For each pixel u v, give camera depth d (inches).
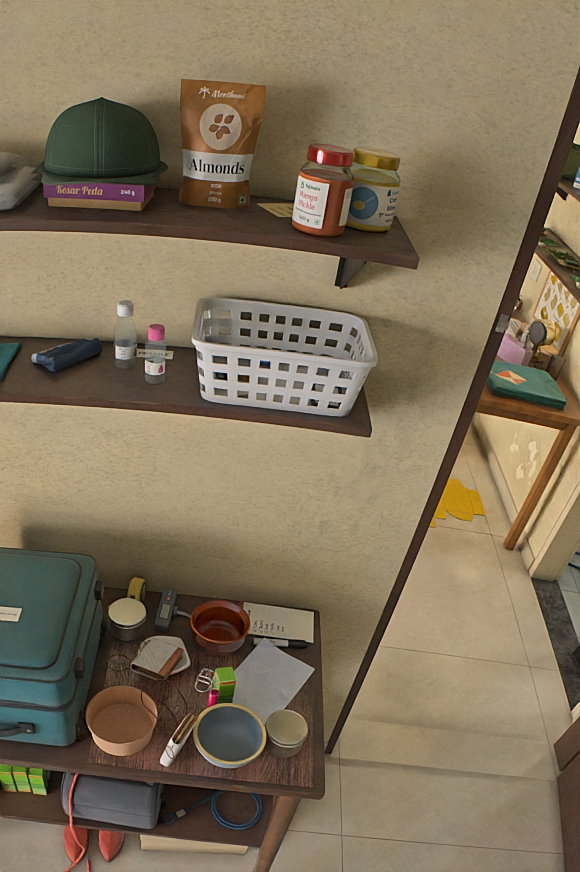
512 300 40.19
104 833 80.25
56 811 72.09
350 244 31.99
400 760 90.50
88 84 31.86
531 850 83.53
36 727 53.07
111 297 43.57
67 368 43.61
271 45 29.38
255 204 35.54
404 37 28.05
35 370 43.31
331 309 42.81
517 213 35.30
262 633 63.84
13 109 33.13
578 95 28.71
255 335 44.19
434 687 98.24
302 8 27.51
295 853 81.91
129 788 67.69
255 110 30.31
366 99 31.26
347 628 69.86
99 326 45.49
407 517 57.17
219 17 28.34
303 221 31.81
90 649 56.85
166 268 41.54
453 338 43.24
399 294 41.21
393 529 58.48
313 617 65.47
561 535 105.82
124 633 61.68
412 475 53.51
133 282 42.54
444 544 117.76
